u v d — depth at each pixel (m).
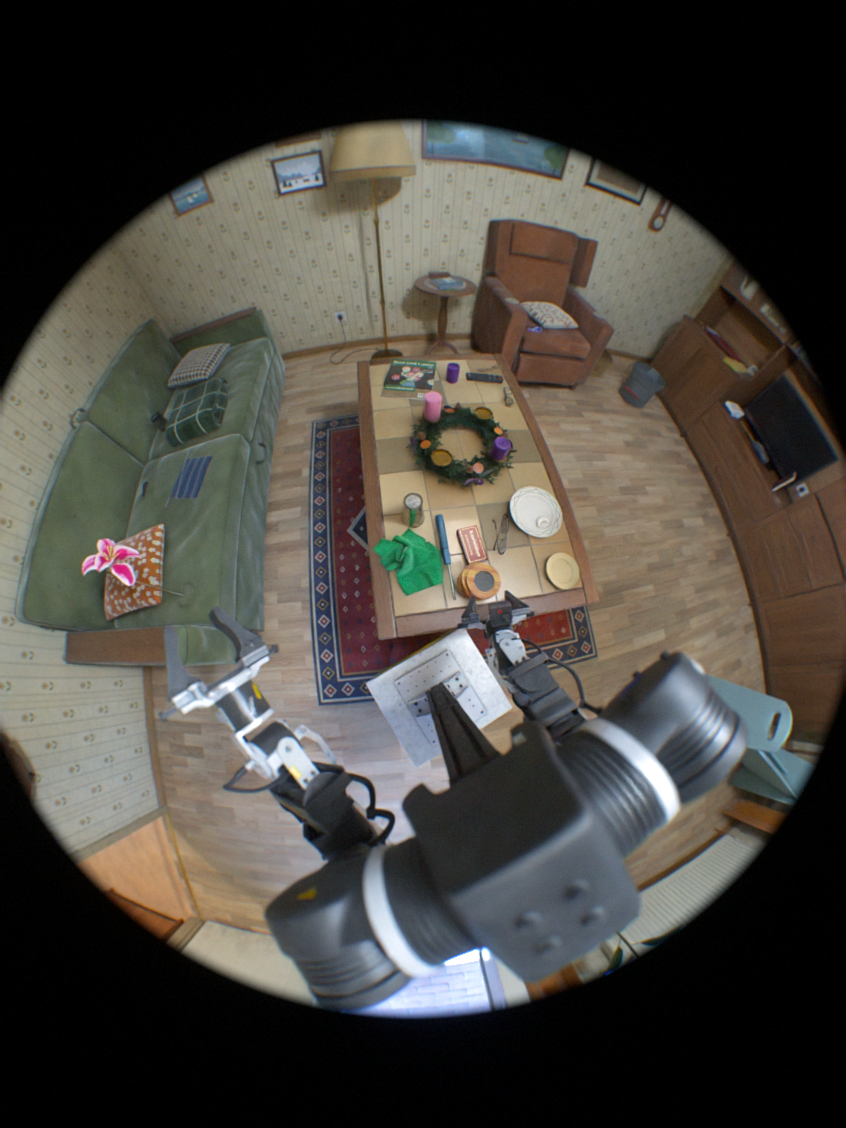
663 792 0.104
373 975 0.074
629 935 0.517
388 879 0.119
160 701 1.188
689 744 0.117
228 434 1.180
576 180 0.681
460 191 0.863
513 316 1.241
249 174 0.576
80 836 0.453
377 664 1.280
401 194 0.876
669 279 1.173
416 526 0.837
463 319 1.820
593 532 1.481
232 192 0.642
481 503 0.870
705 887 0.536
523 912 0.076
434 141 0.559
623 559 1.435
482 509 0.864
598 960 0.484
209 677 1.244
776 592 1.085
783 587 1.029
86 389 0.795
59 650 0.692
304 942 0.083
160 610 0.903
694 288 1.159
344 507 1.509
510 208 0.948
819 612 0.756
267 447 1.491
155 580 0.871
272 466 1.604
